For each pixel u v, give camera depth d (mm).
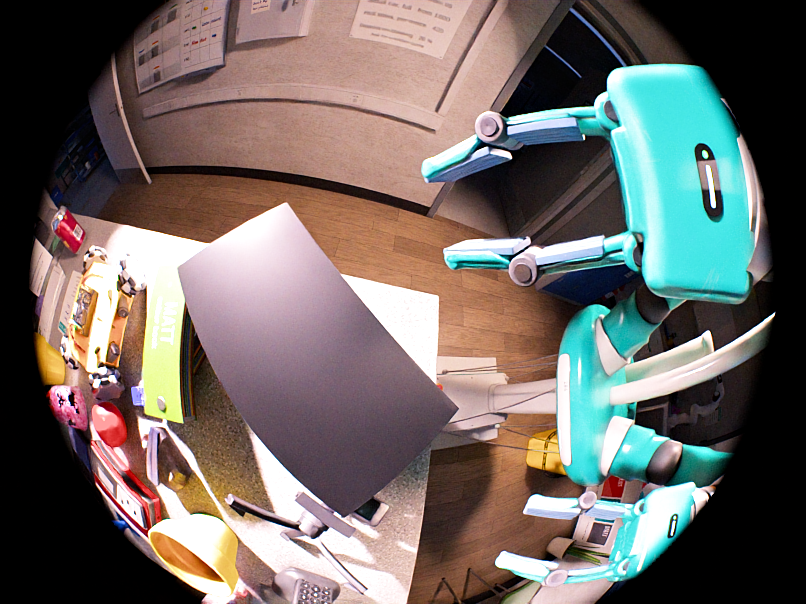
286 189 1421
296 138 1108
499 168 2843
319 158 1271
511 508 849
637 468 130
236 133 974
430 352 268
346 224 1445
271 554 75
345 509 61
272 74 661
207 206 1134
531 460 1012
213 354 73
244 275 94
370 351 100
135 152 563
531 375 1388
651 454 122
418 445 86
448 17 419
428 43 574
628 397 251
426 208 1655
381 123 1041
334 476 68
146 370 95
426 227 1671
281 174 1372
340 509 60
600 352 336
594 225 1211
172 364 115
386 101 881
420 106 926
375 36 545
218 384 167
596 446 237
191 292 79
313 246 114
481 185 2324
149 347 106
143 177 834
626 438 201
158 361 107
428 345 271
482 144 78
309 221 1362
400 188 1500
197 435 127
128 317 129
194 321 74
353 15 419
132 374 106
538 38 386
